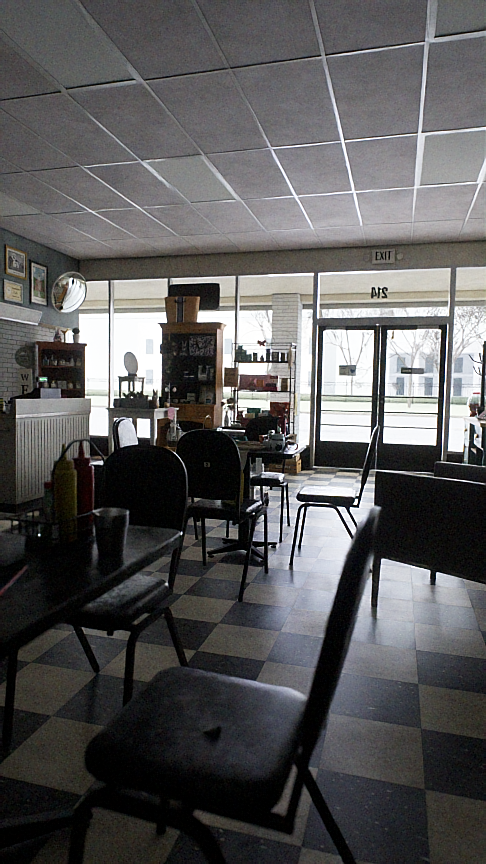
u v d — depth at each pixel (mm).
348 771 1682
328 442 8376
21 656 2359
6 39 3385
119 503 2109
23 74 3772
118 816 1488
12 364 8167
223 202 6267
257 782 959
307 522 4879
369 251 8014
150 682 1279
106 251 8624
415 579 3435
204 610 2889
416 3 3012
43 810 1504
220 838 1422
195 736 1082
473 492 2564
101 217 6888
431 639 2599
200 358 8176
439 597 3138
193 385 8333
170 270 8833
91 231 7530
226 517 3149
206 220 6928
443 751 1785
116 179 5636
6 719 1769
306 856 1372
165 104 4133
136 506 2085
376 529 988
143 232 7535
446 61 3533
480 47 3384
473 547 2570
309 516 5115
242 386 8451
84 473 1398
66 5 3084
